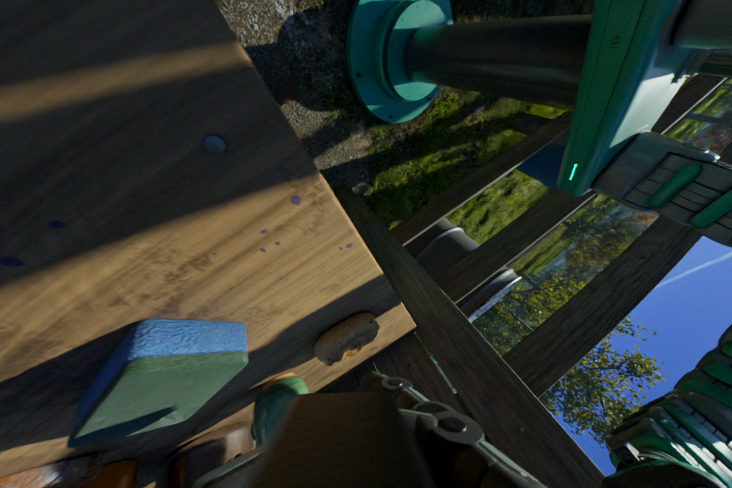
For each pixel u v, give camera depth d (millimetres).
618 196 441
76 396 110
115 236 73
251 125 74
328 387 471
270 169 88
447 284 851
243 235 102
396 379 111
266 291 138
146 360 89
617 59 221
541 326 667
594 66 248
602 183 451
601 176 445
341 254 154
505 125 1399
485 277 820
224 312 131
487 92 542
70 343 88
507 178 2104
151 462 241
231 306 130
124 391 87
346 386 508
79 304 80
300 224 116
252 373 213
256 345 179
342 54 715
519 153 1160
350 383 510
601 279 686
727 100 7164
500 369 435
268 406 220
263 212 99
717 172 310
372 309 268
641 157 382
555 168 1528
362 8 622
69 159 54
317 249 137
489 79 493
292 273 140
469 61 509
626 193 427
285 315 170
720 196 316
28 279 65
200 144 69
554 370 592
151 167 66
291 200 103
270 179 91
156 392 100
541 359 617
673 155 353
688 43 182
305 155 92
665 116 994
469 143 1419
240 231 99
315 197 109
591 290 678
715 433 224
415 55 655
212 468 238
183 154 68
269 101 72
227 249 102
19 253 59
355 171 1089
